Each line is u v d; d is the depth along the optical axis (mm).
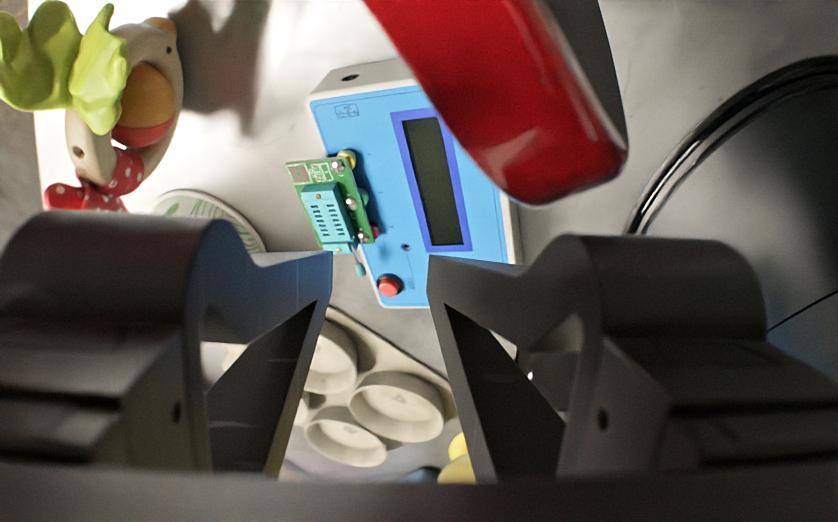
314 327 103
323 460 486
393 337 329
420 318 310
